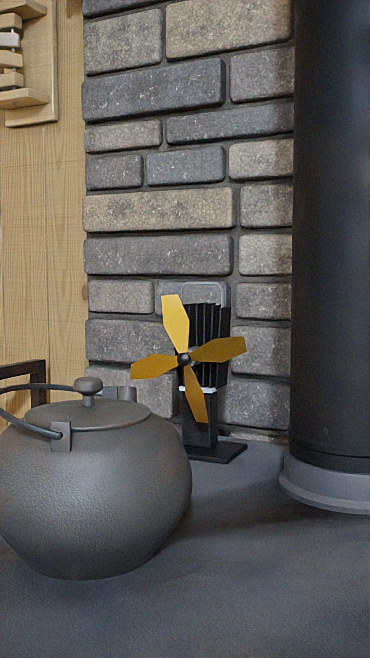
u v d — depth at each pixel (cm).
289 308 111.6
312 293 68.1
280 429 114.9
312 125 66.7
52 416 54.0
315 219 67.1
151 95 119.9
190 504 68.9
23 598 49.6
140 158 124.3
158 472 51.7
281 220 110.2
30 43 137.2
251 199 112.4
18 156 144.0
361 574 53.3
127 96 122.5
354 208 64.5
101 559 50.6
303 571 53.8
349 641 43.8
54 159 139.3
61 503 48.6
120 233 129.0
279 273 112.4
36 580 52.4
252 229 115.3
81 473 49.1
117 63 124.3
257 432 118.3
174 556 56.6
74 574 51.8
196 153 117.4
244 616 47.0
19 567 54.6
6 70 141.0
